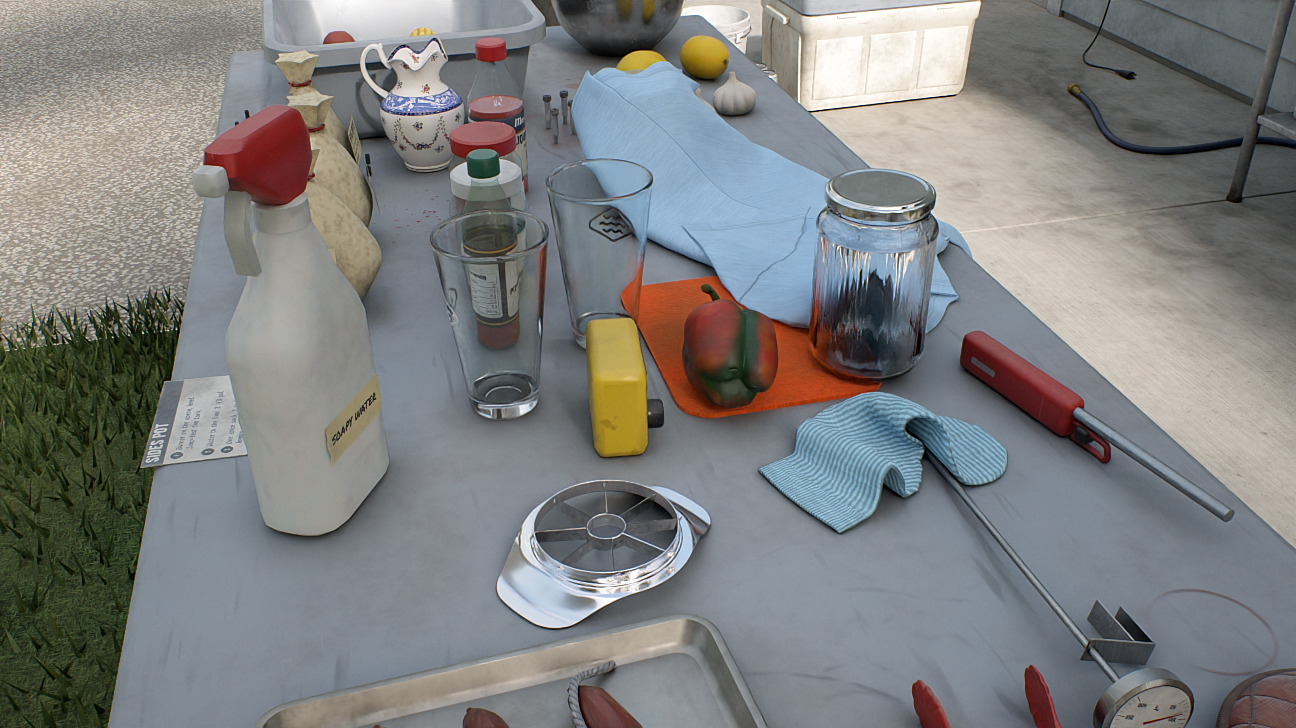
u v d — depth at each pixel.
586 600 0.727
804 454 0.861
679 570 0.745
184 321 1.071
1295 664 0.689
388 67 1.317
